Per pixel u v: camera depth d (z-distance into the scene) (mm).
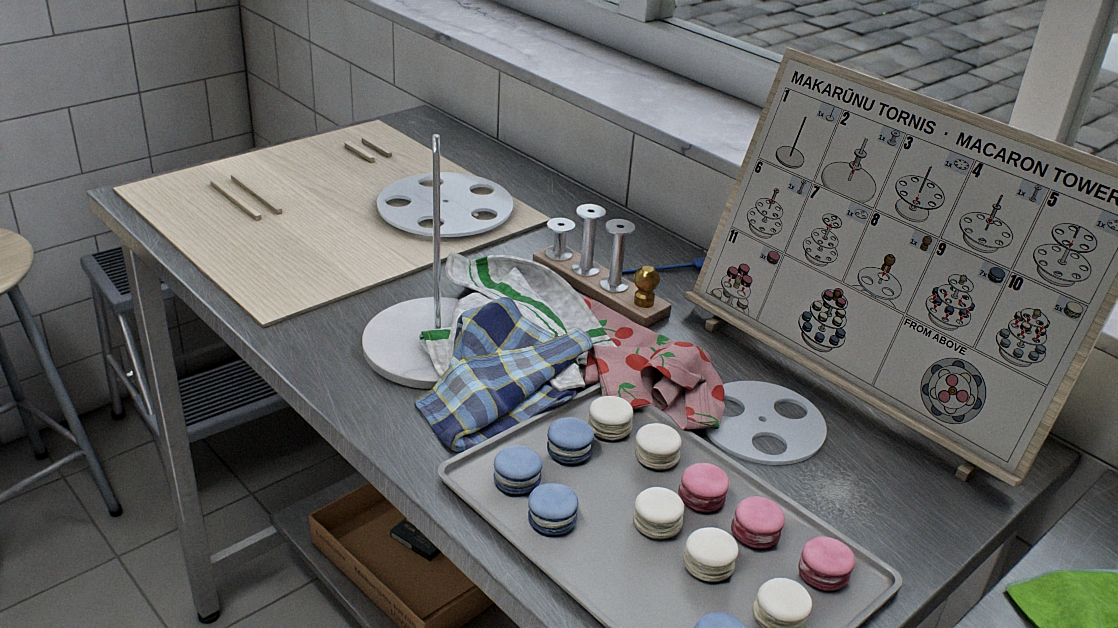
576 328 1196
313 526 1848
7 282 1730
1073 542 954
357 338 1165
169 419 1636
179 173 1481
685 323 1235
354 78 1944
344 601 1779
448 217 1388
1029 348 985
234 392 2134
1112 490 1021
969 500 995
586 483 980
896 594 886
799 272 1155
